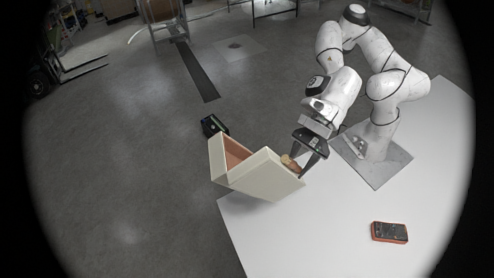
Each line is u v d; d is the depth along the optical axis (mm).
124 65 3932
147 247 1496
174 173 1982
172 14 4522
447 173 789
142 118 2646
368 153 860
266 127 2324
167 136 2361
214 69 3409
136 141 2347
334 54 746
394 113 708
